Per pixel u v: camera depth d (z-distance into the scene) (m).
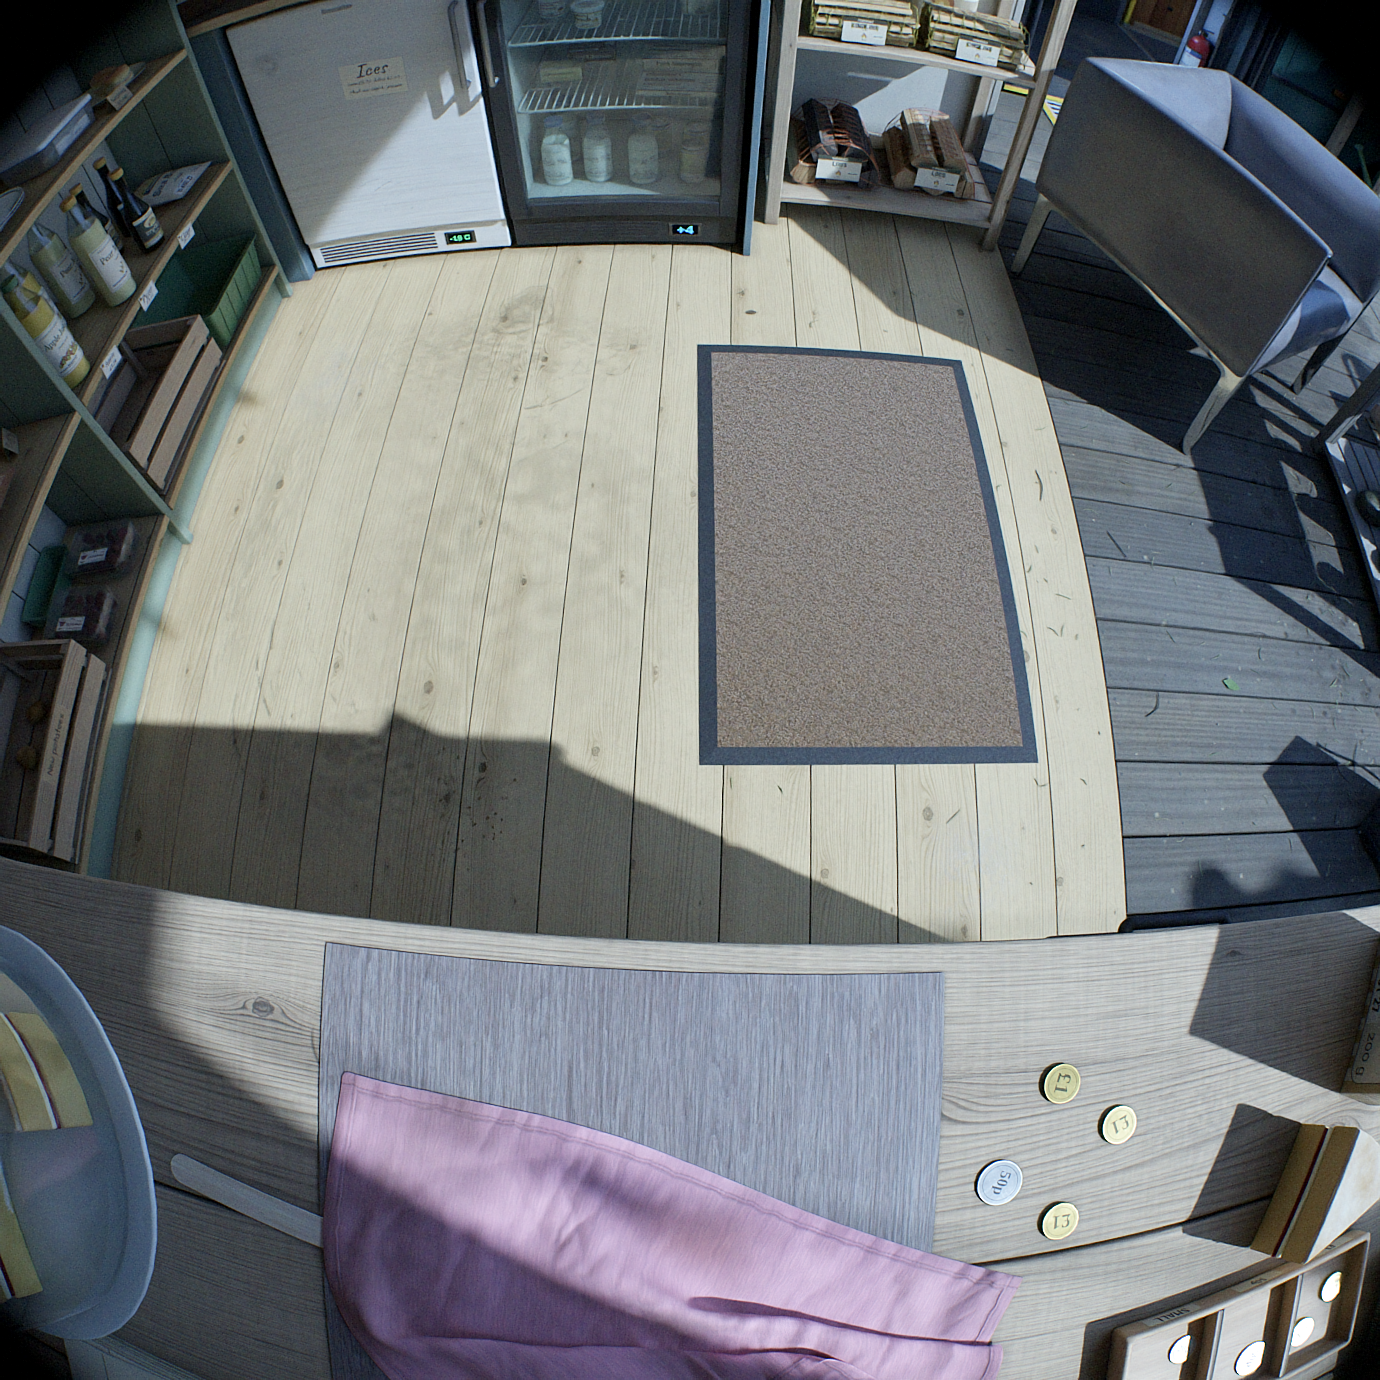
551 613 1.478
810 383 1.657
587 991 0.415
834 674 1.441
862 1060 0.404
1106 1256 0.362
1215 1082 0.394
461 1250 0.364
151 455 1.450
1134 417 1.676
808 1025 0.410
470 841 1.344
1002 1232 0.371
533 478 1.573
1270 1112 0.385
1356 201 1.148
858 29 1.271
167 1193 0.363
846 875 1.334
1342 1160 0.319
